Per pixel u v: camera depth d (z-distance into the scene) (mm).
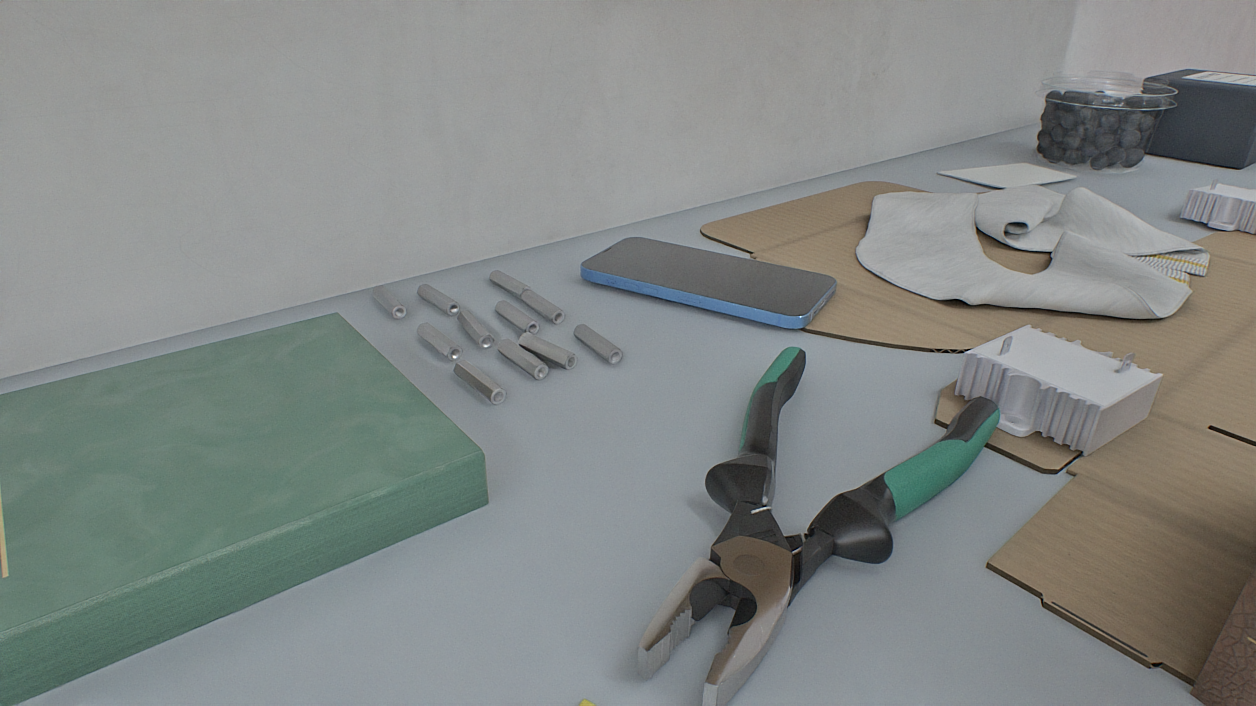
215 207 407
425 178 476
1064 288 440
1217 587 253
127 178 377
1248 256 534
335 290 465
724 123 623
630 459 318
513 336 418
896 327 426
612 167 566
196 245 408
